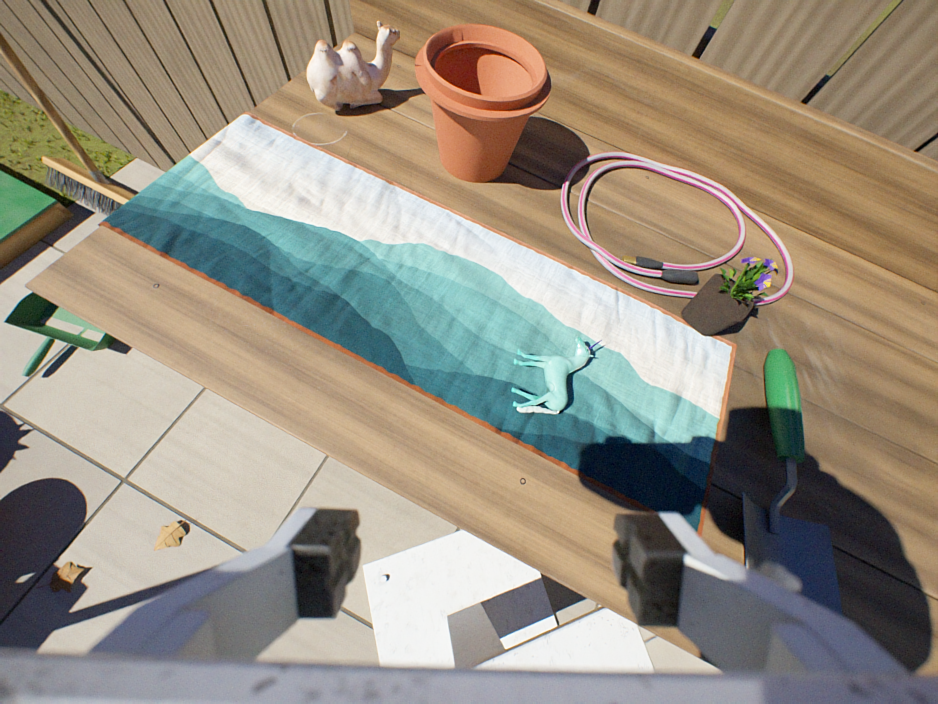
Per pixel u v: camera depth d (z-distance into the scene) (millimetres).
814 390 396
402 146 466
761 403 381
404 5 489
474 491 311
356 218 408
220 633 64
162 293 347
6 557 930
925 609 318
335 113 475
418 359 350
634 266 417
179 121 1108
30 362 1082
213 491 1049
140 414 1106
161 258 361
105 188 1271
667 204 485
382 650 943
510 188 460
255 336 341
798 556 313
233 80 862
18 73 1004
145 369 1160
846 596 315
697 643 72
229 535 1012
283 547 75
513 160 481
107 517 992
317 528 82
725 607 67
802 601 60
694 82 418
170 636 54
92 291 339
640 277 429
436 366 350
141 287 347
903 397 407
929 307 470
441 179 451
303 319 352
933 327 457
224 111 972
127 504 1010
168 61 909
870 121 436
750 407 378
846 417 388
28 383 1100
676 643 285
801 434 335
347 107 482
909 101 408
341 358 343
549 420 342
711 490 337
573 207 460
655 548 75
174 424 1110
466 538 1072
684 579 74
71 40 1016
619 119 486
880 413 395
